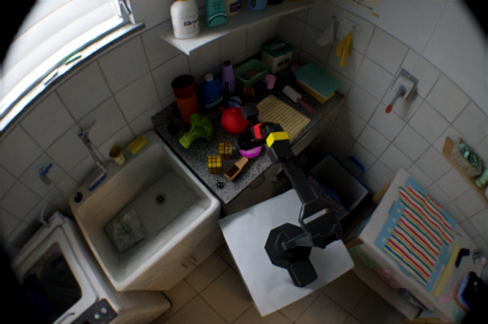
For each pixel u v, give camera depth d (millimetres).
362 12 921
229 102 1210
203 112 1241
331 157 1741
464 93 737
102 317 650
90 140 827
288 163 667
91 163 980
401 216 1132
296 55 1451
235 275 1620
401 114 1128
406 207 1160
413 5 692
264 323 1435
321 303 1516
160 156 1230
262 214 1074
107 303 681
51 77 564
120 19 710
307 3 1049
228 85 1237
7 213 625
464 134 844
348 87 1313
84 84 712
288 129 1202
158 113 1140
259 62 1378
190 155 1105
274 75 1420
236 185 1040
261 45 1403
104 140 972
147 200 1287
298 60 1469
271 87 1345
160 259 867
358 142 1530
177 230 970
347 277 1618
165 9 771
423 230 1076
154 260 850
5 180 568
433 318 1016
